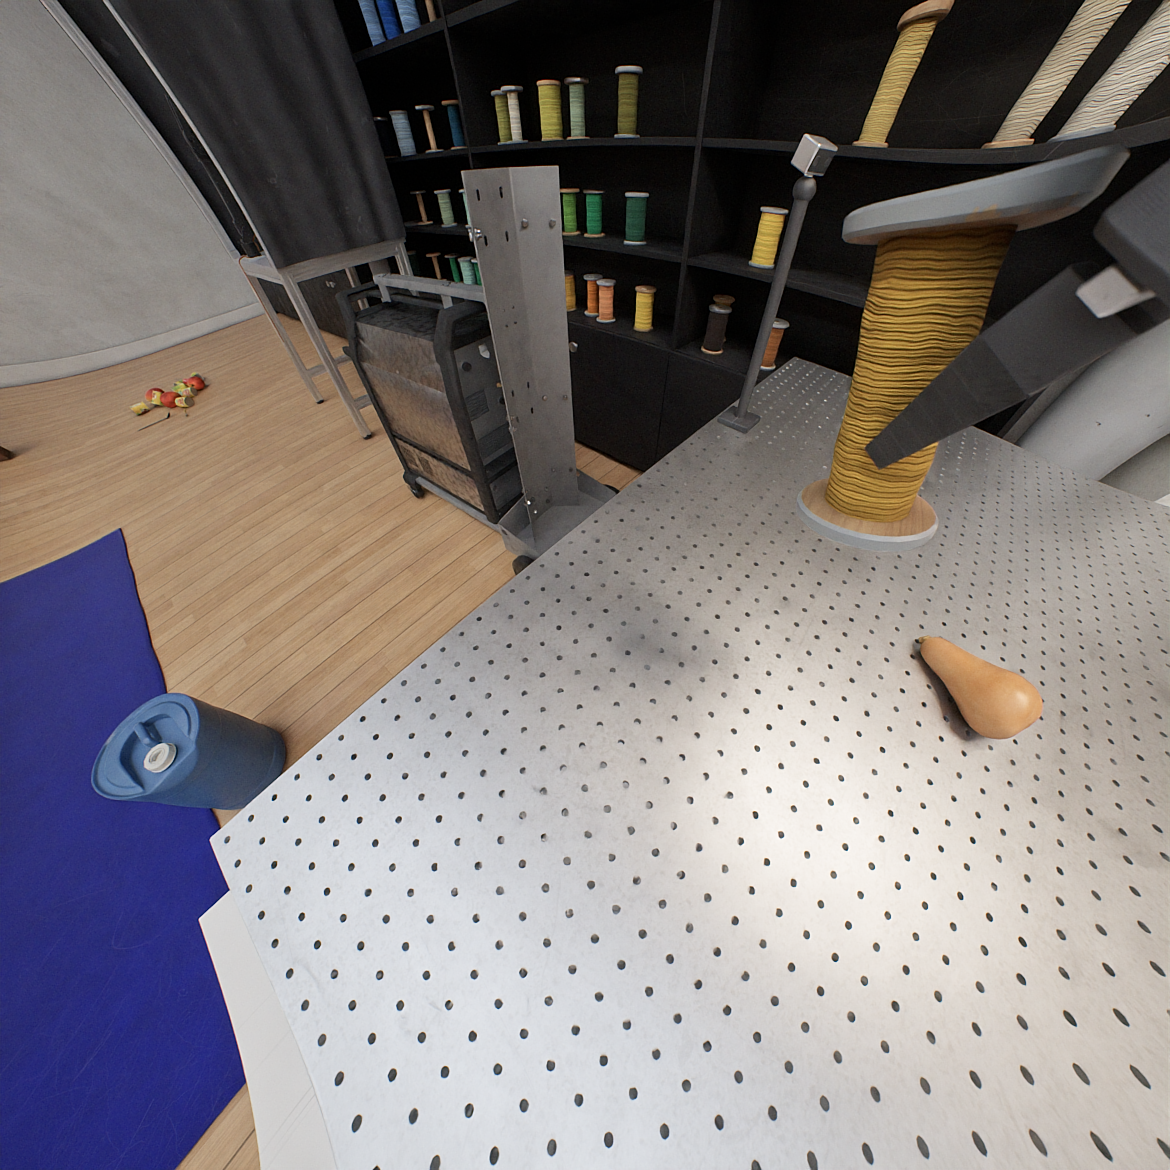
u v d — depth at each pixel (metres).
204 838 0.871
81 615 1.307
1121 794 0.280
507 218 0.726
